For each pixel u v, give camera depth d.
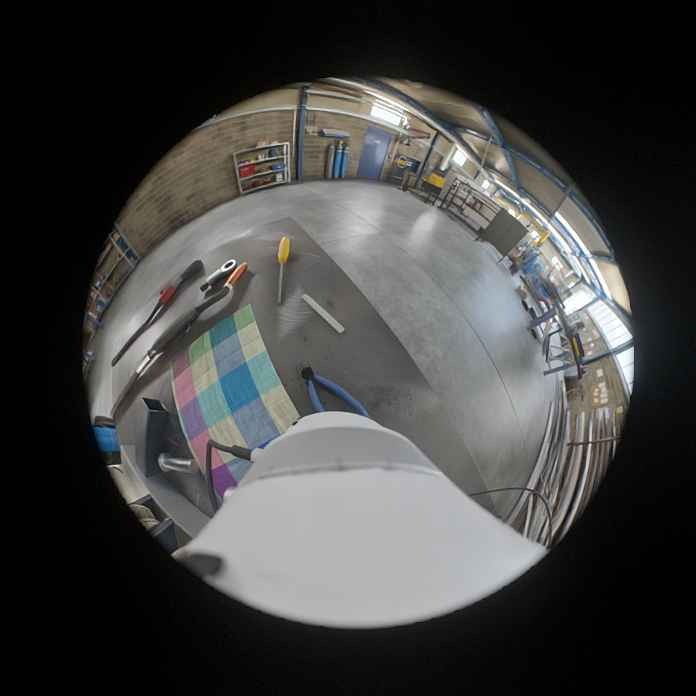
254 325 0.259
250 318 0.262
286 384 0.239
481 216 2.898
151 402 0.121
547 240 4.905
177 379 0.180
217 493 0.129
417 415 0.261
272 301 0.285
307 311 0.291
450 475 0.225
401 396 0.269
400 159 3.025
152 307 0.196
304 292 0.306
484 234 2.701
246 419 0.201
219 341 0.233
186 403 0.173
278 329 0.268
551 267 6.128
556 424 1.246
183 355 0.200
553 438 1.123
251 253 0.325
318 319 0.290
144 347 0.158
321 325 0.287
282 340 0.262
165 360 0.180
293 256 0.340
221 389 0.206
